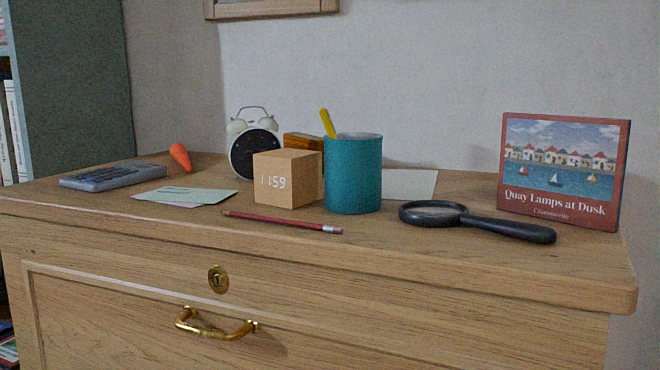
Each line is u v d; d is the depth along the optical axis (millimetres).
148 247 693
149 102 1215
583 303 459
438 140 945
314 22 998
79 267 762
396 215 654
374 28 951
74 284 776
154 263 694
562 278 463
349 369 597
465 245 544
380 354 575
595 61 813
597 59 811
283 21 1025
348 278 571
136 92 1226
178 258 674
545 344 495
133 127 1253
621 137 551
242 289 639
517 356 509
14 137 1065
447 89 918
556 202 614
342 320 587
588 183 584
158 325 717
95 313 769
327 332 594
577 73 827
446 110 927
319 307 596
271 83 1066
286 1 987
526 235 544
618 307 448
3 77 1139
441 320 535
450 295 525
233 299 649
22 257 816
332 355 603
